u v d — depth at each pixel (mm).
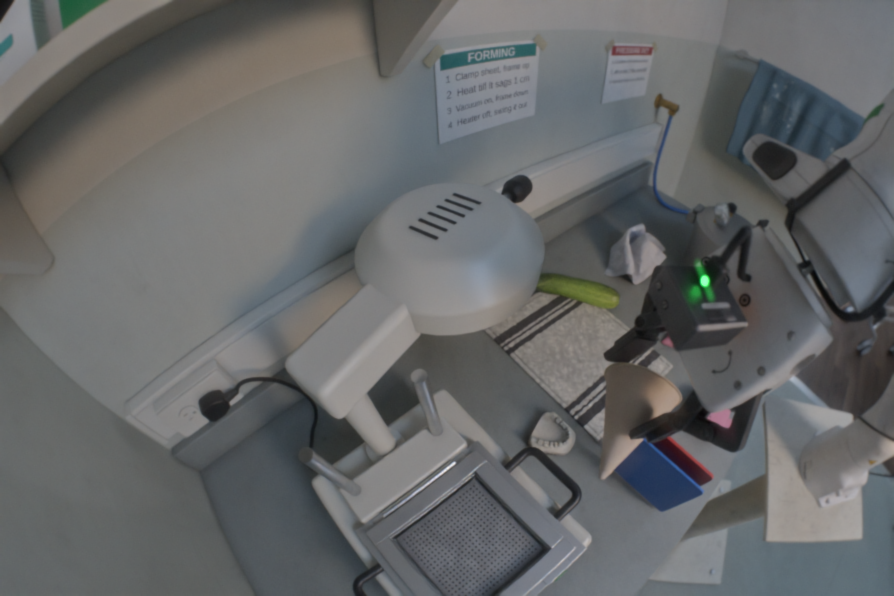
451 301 278
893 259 107
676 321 174
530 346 637
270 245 388
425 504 358
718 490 1226
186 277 323
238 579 355
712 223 662
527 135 574
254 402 486
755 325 183
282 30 236
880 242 109
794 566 968
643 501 473
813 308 151
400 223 304
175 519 316
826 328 156
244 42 218
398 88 372
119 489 238
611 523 456
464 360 622
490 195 331
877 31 343
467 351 633
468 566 328
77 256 198
